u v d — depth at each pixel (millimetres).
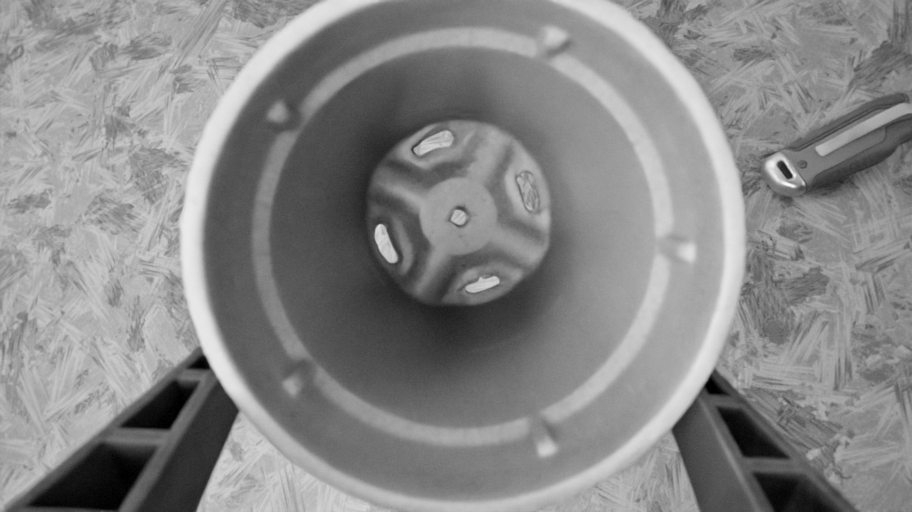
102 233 419
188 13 454
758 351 324
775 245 336
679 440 107
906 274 320
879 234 327
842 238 330
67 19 475
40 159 445
